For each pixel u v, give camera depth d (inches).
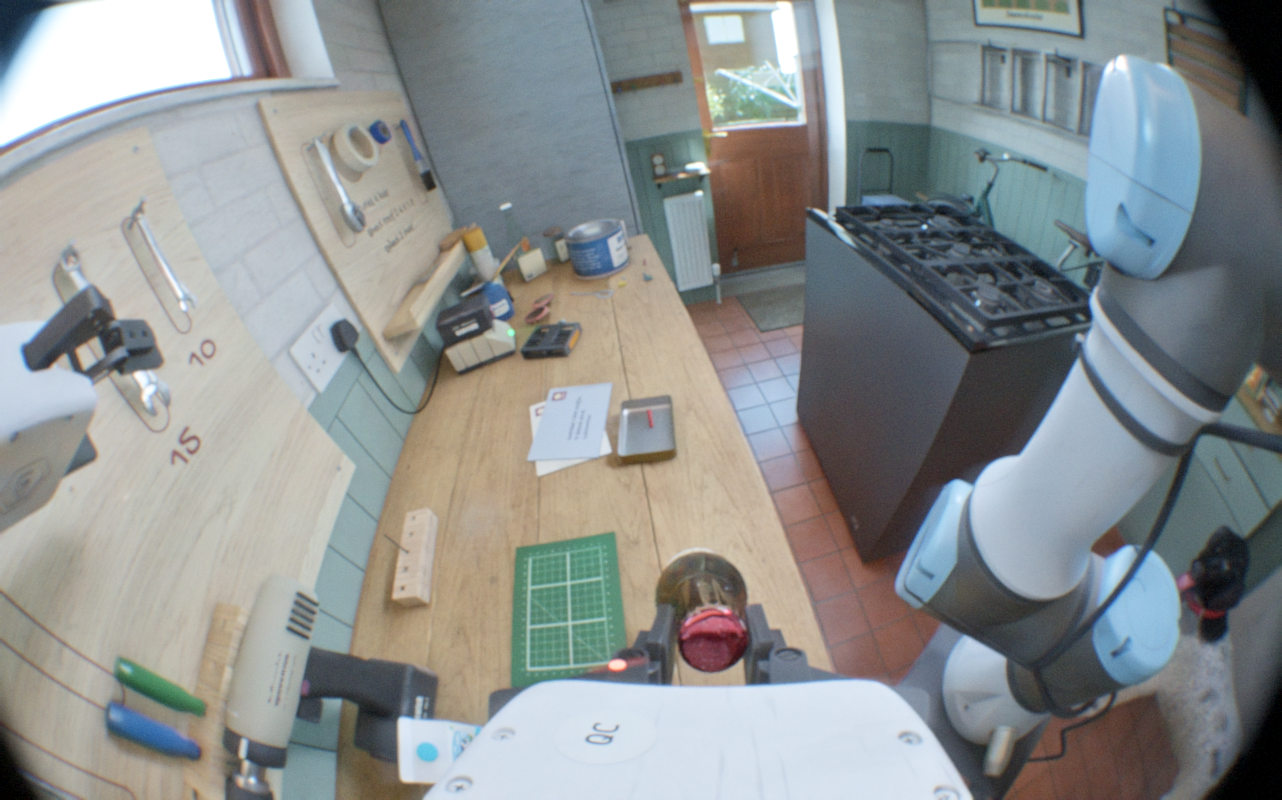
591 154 41.98
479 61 31.87
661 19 53.26
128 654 3.95
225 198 11.68
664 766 2.01
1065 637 4.23
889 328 31.59
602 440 23.03
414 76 31.27
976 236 30.95
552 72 34.32
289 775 8.04
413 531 19.44
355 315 23.81
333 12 16.76
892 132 69.47
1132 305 2.02
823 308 45.73
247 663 6.57
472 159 40.09
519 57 32.42
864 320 36.06
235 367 12.67
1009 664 6.58
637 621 15.23
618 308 34.14
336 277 21.65
